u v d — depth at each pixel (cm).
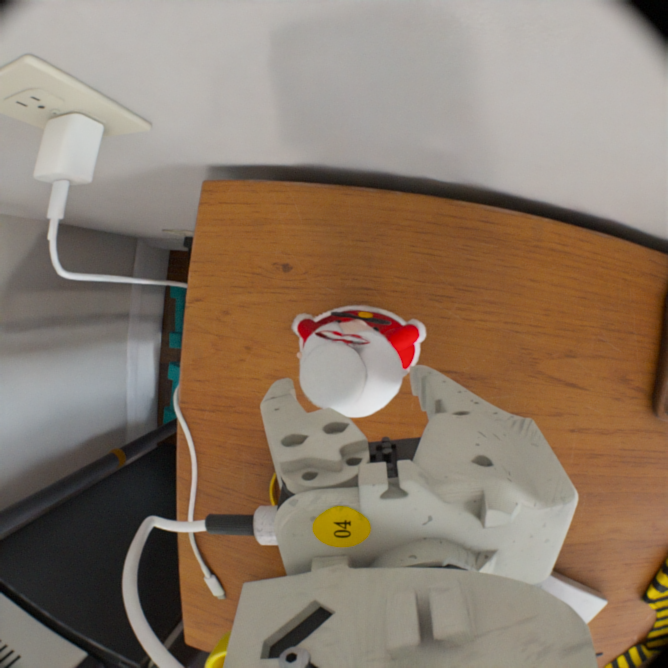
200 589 34.1
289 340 30.0
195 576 34.0
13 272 65.5
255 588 7.5
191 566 33.9
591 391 26.0
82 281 88.3
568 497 7.1
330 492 7.5
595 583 26.8
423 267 27.7
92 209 57.1
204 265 30.7
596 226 28.6
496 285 26.9
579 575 27.1
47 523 68.5
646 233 25.2
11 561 52.4
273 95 17.6
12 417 69.0
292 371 30.2
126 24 10.5
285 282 29.6
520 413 27.3
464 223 26.9
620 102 10.4
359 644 5.4
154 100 18.1
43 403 79.0
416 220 27.5
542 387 26.8
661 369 23.8
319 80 15.6
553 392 26.7
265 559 32.3
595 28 7.1
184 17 10.6
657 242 26.3
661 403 23.3
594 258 25.1
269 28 11.5
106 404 104.3
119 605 53.0
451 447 8.2
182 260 123.1
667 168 13.6
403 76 14.1
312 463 8.6
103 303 98.1
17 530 62.0
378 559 7.6
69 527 70.1
